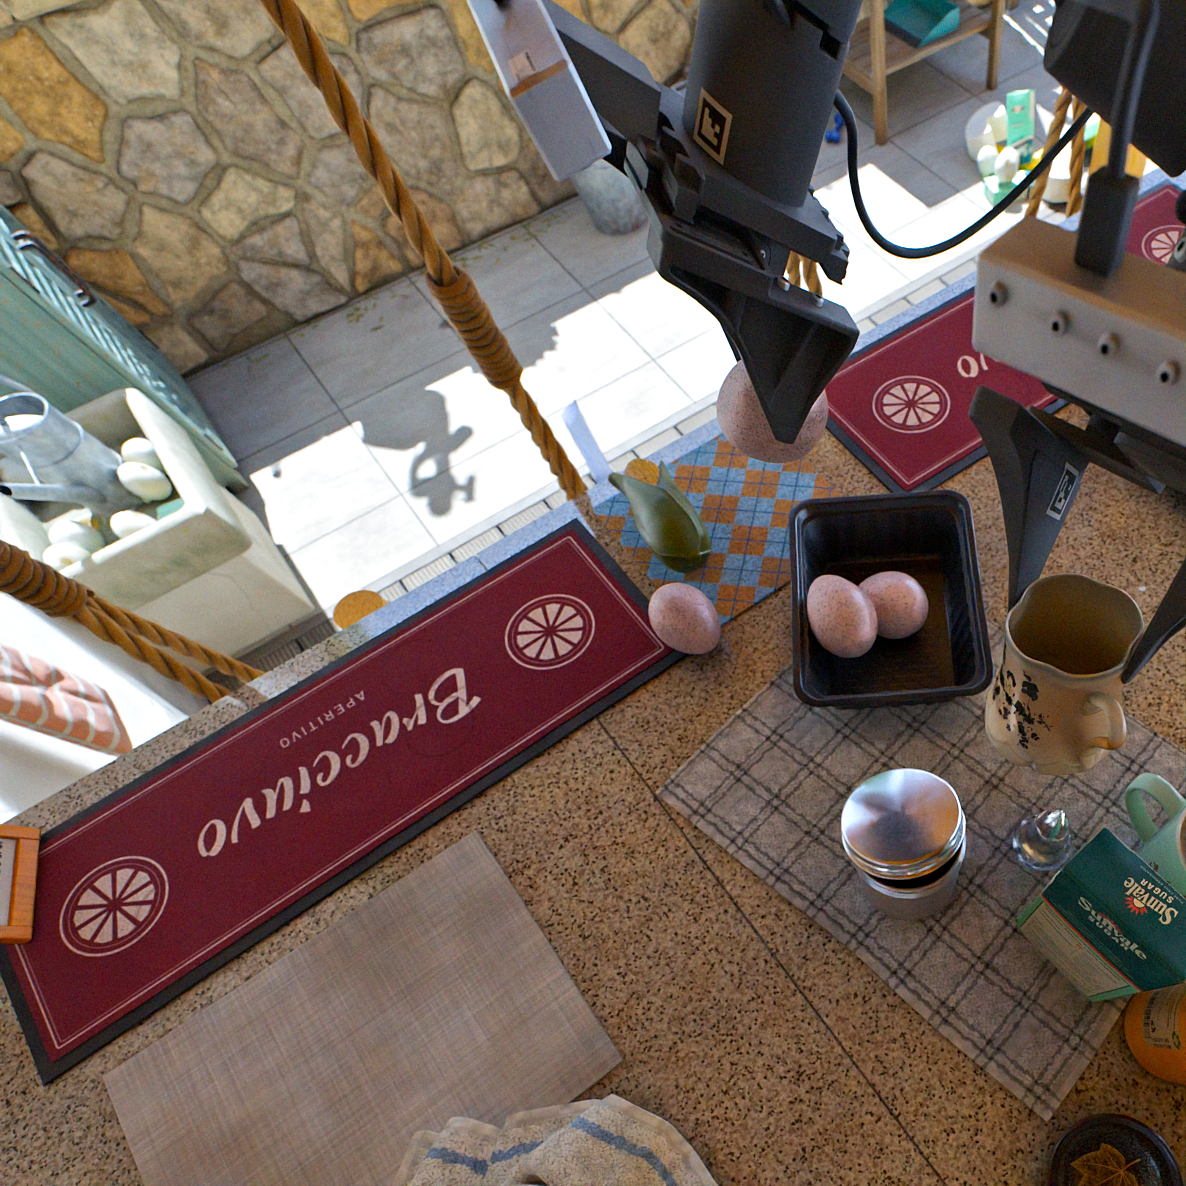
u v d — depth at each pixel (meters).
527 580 0.630
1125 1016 0.497
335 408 1.978
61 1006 0.503
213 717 0.588
